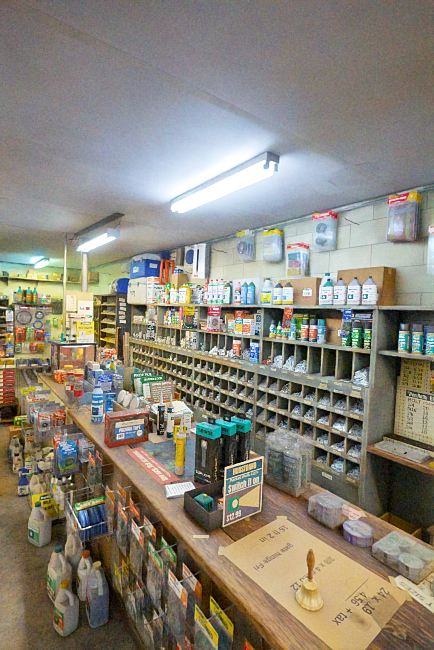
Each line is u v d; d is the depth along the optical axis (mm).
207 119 1744
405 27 1148
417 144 1914
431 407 2430
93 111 1711
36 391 3678
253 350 3484
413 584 1144
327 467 2714
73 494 2510
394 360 2614
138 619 1852
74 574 2282
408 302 2589
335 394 2718
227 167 2314
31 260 7588
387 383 2573
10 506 3107
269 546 1304
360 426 2607
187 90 1518
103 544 2343
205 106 1634
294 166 2258
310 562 1050
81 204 3279
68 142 2046
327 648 914
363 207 2893
